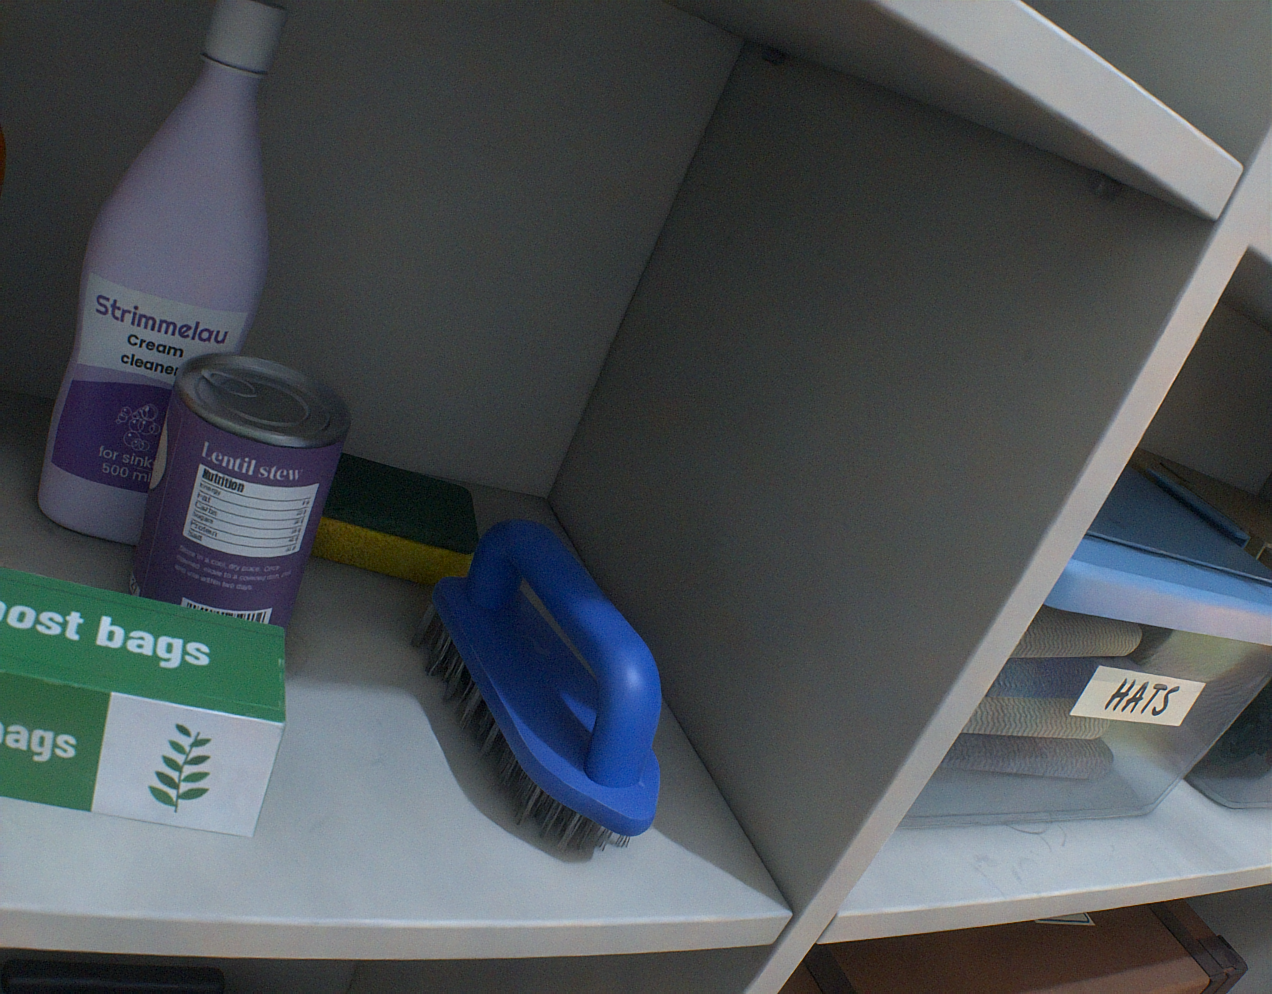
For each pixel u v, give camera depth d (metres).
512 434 0.688
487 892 0.384
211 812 0.346
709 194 0.607
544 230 0.624
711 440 0.564
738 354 0.555
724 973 0.476
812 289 0.510
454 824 0.409
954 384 0.420
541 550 0.458
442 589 0.492
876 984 0.679
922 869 0.508
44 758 0.317
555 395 0.685
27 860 0.304
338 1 0.513
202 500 0.397
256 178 0.424
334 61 0.529
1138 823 0.645
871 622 0.439
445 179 0.586
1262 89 0.313
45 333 0.541
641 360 0.642
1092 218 0.370
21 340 0.538
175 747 0.329
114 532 0.466
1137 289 0.349
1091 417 0.359
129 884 0.316
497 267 0.625
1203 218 0.326
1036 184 0.396
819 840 0.440
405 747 0.438
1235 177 0.316
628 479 0.631
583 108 0.593
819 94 0.530
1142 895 0.589
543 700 0.445
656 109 0.609
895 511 0.438
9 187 0.496
